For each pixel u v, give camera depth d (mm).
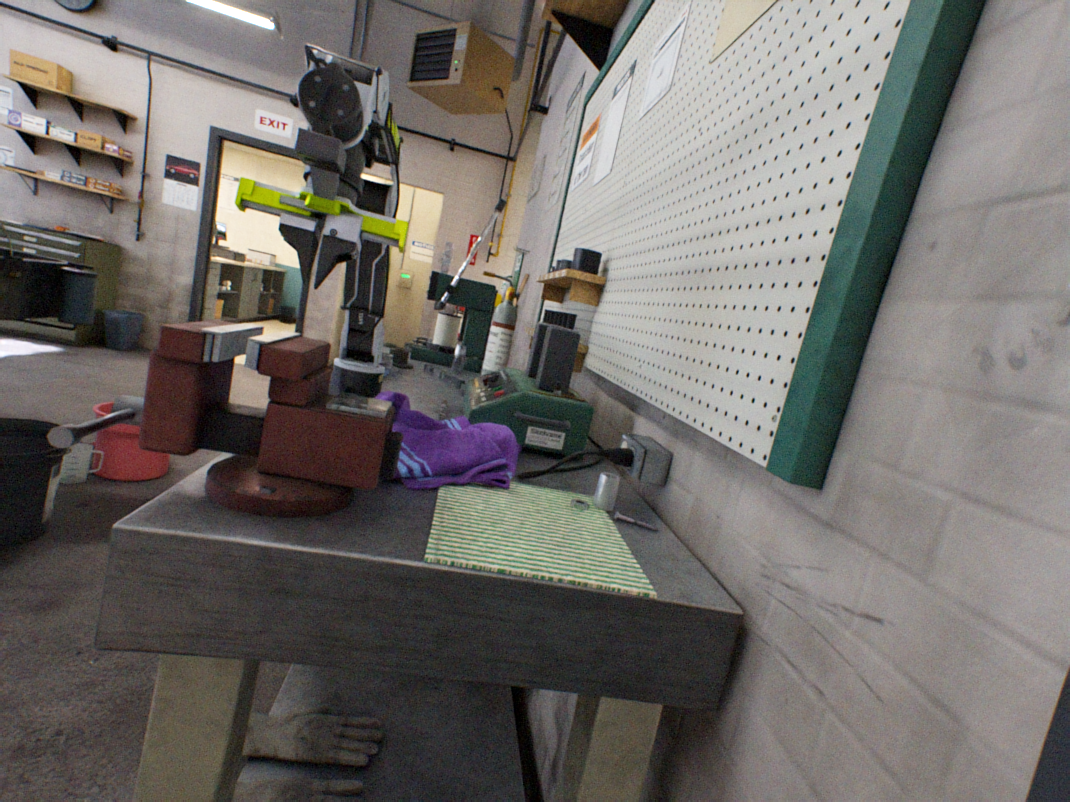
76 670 1557
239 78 5341
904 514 447
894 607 441
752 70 810
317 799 1048
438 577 550
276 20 4495
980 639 377
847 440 519
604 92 1892
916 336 468
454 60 4607
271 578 529
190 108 5333
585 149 2026
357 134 653
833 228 558
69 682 1517
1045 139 404
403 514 650
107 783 1279
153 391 568
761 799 549
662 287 988
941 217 470
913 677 417
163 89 5284
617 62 1774
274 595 532
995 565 376
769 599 584
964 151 463
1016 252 404
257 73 5352
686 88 1075
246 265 8467
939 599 408
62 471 2669
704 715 663
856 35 591
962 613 391
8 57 5121
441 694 1396
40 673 1531
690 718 691
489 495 764
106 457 2654
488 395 1102
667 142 1122
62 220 5360
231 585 525
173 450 580
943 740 391
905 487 450
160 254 5502
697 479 781
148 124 5270
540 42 5616
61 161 5284
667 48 1246
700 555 735
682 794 681
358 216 673
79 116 5207
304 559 529
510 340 1781
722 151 853
